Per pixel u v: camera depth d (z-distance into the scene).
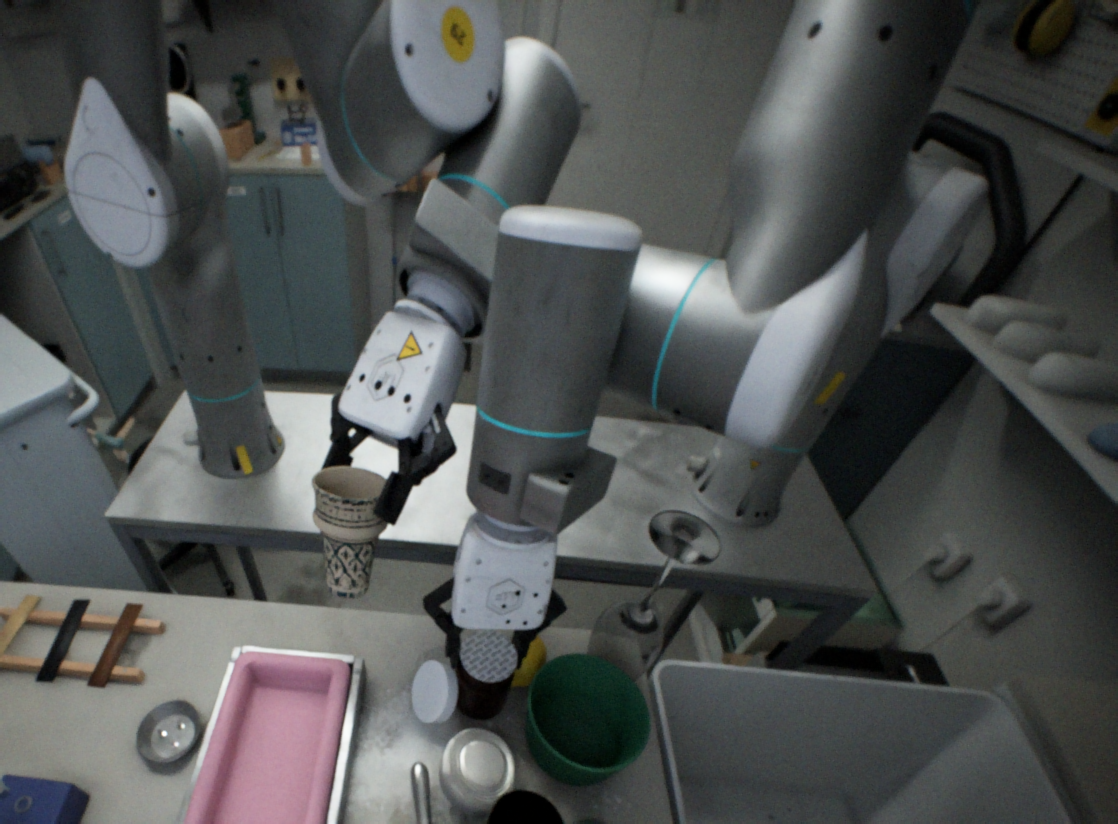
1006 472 1.107
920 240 0.459
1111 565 0.884
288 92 2.112
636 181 2.239
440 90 0.335
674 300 0.325
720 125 2.035
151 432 2.449
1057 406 0.814
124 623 0.665
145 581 0.903
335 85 0.407
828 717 0.730
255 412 0.782
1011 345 0.902
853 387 1.285
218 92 2.139
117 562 1.171
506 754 0.512
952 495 1.250
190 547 1.880
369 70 0.353
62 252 1.893
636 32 1.848
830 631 0.780
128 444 2.398
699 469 0.796
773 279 0.287
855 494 1.539
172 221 0.517
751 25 1.774
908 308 0.519
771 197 0.279
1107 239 0.872
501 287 0.318
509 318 0.320
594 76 1.974
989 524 1.147
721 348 0.312
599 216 0.283
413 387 0.416
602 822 0.543
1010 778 0.625
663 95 1.988
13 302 1.953
